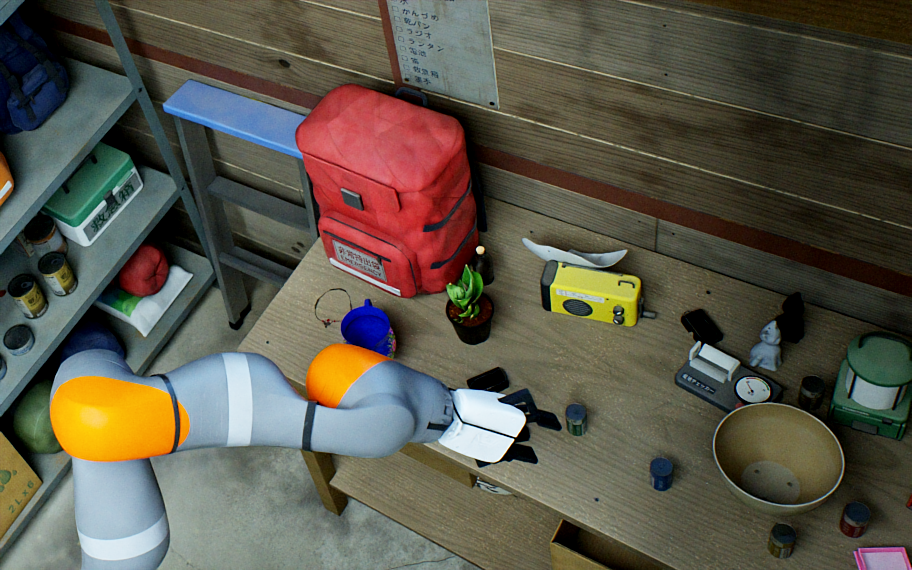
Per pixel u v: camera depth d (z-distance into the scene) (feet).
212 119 8.862
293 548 9.443
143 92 9.443
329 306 7.732
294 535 9.514
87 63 10.345
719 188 6.455
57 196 10.096
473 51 6.871
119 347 10.581
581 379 6.808
